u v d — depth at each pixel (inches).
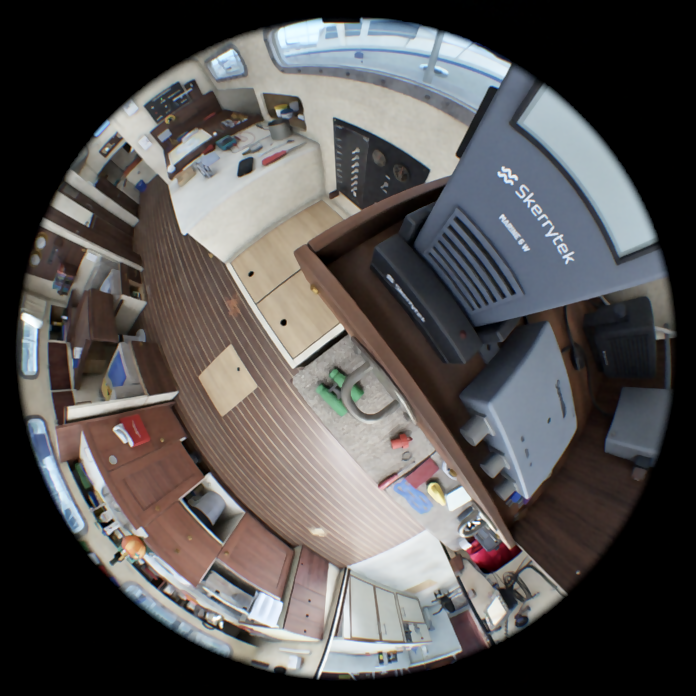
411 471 28.81
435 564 43.74
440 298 3.54
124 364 30.65
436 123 7.08
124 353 31.60
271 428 47.53
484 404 3.41
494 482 4.40
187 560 14.76
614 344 2.81
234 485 46.22
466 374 4.61
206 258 50.27
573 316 4.76
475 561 20.73
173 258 50.44
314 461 47.08
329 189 28.74
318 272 3.85
